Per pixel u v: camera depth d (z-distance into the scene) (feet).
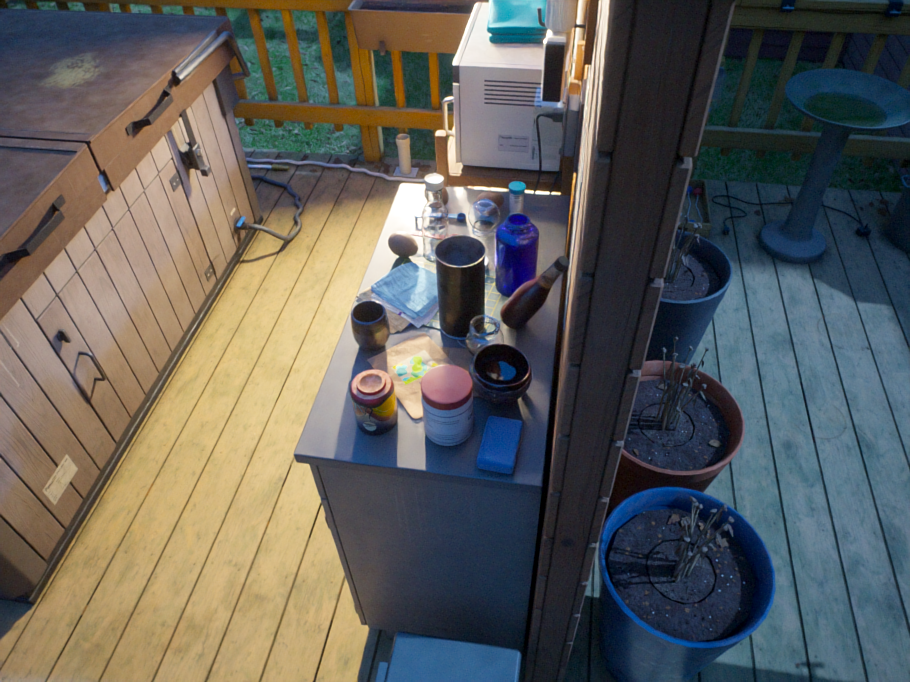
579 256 2.607
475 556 4.872
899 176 13.335
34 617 6.565
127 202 7.368
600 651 6.166
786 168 13.627
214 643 6.357
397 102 11.094
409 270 5.263
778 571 6.696
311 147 14.582
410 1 9.661
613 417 2.956
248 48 18.485
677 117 1.952
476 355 4.313
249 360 8.803
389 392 4.090
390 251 5.524
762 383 8.328
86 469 7.149
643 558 5.165
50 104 7.020
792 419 7.947
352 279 9.839
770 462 7.555
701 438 6.227
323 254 10.246
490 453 4.054
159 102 7.480
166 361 8.545
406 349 4.751
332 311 9.392
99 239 6.980
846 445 7.681
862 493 7.259
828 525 7.017
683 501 5.439
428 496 4.383
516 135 6.107
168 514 7.298
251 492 7.460
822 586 6.580
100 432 7.316
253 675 6.153
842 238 10.204
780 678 6.023
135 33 8.389
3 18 8.897
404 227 5.738
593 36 4.136
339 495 4.561
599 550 5.053
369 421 4.171
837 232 10.305
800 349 8.694
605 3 2.623
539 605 4.442
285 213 10.988
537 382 4.541
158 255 8.041
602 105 1.970
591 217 2.242
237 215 9.886
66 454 6.818
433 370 4.069
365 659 6.226
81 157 6.371
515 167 6.342
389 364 4.671
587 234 2.293
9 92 7.254
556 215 5.800
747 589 4.986
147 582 6.792
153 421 8.165
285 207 11.102
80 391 6.936
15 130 6.612
